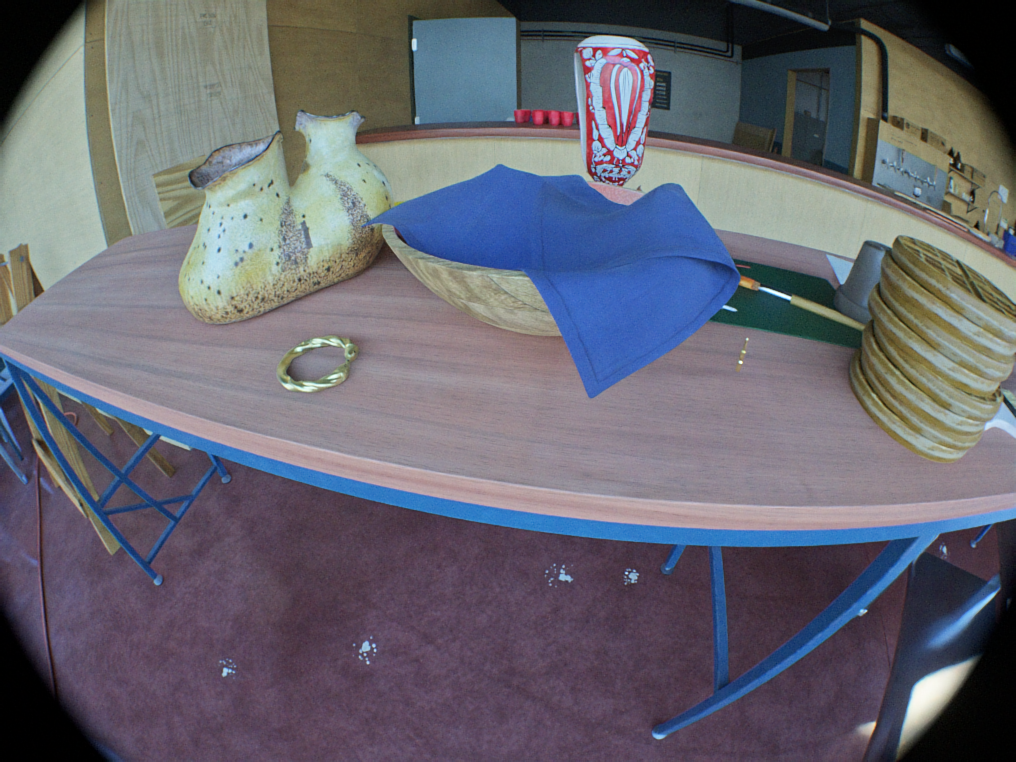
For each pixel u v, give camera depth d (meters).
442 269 0.291
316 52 2.052
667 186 0.315
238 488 1.546
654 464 0.272
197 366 0.371
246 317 0.431
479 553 1.369
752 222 2.306
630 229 0.317
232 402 0.326
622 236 0.319
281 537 1.376
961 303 0.184
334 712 0.880
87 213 1.035
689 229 0.295
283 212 0.419
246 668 0.941
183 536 1.312
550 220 0.378
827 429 0.286
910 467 0.239
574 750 0.813
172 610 1.041
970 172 2.597
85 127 0.821
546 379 0.349
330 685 0.951
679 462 0.272
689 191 2.310
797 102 6.910
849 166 3.631
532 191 0.392
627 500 0.252
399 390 0.339
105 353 0.400
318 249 0.446
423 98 3.548
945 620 0.523
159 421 0.335
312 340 0.386
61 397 1.985
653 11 6.663
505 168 0.395
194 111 1.284
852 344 0.389
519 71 7.945
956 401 0.201
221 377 0.355
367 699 0.930
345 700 0.918
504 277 0.273
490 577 1.293
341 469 0.293
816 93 6.602
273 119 1.798
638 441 0.290
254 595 1.166
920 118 2.747
